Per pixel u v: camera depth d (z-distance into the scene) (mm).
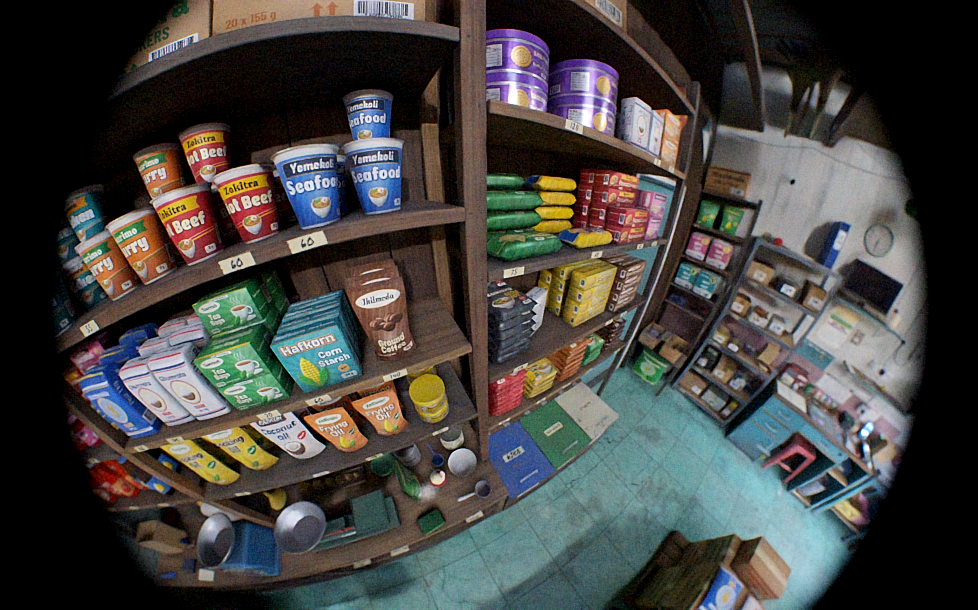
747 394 1319
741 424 1225
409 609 634
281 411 293
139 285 125
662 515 1012
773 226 1027
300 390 327
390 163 258
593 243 527
